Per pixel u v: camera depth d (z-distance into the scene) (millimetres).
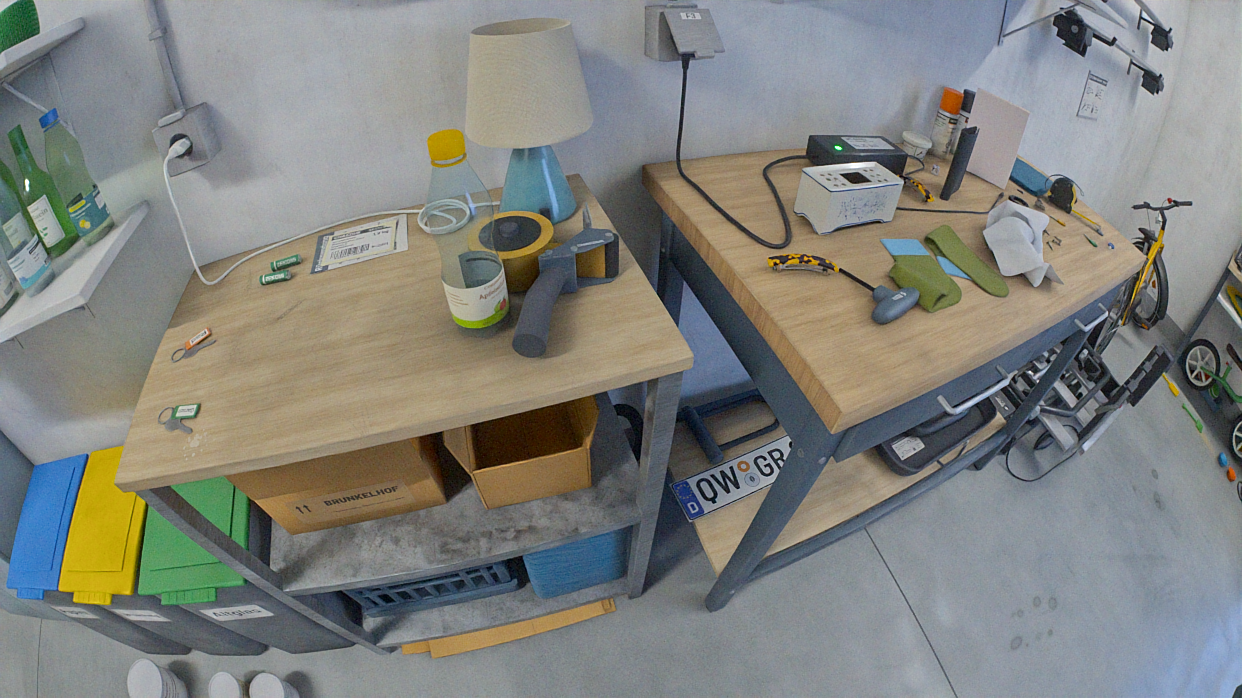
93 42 385
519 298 580
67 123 431
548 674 998
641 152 822
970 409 1229
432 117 679
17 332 381
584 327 542
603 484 817
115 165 519
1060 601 892
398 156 702
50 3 300
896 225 685
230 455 422
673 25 600
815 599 1085
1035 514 1125
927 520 1195
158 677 752
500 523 769
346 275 631
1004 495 1201
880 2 708
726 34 707
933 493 1255
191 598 593
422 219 707
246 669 927
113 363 729
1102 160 1296
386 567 707
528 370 500
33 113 385
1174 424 1200
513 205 677
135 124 499
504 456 858
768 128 852
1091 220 723
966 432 1173
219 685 796
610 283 594
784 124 855
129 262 627
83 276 429
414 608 997
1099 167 1321
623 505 787
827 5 699
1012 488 1212
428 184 750
